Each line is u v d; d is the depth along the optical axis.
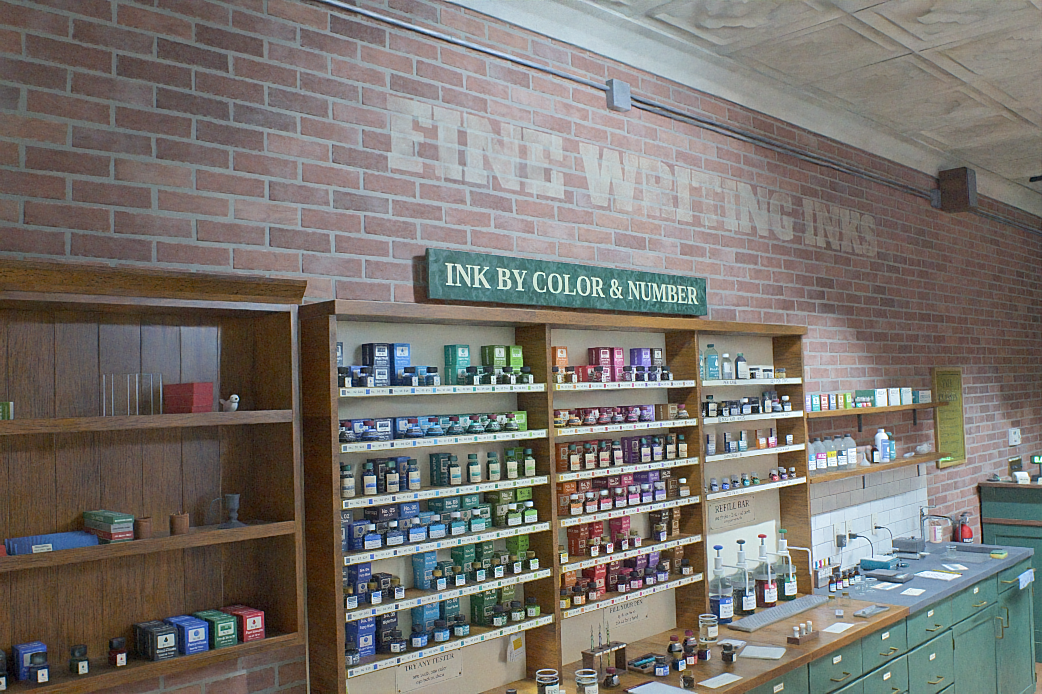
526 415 3.094
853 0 3.465
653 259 3.762
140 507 2.242
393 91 2.891
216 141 2.457
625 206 3.658
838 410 4.389
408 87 2.930
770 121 4.500
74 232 2.187
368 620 2.576
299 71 2.655
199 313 2.314
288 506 2.338
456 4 3.086
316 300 2.648
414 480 2.661
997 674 4.556
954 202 5.799
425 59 2.990
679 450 3.572
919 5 3.522
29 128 2.125
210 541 2.155
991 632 4.541
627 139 3.695
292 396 2.332
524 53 3.316
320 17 2.713
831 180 4.904
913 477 5.315
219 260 2.446
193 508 2.336
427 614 2.721
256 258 2.521
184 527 2.176
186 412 2.189
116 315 2.232
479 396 3.012
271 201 2.567
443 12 3.053
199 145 2.424
